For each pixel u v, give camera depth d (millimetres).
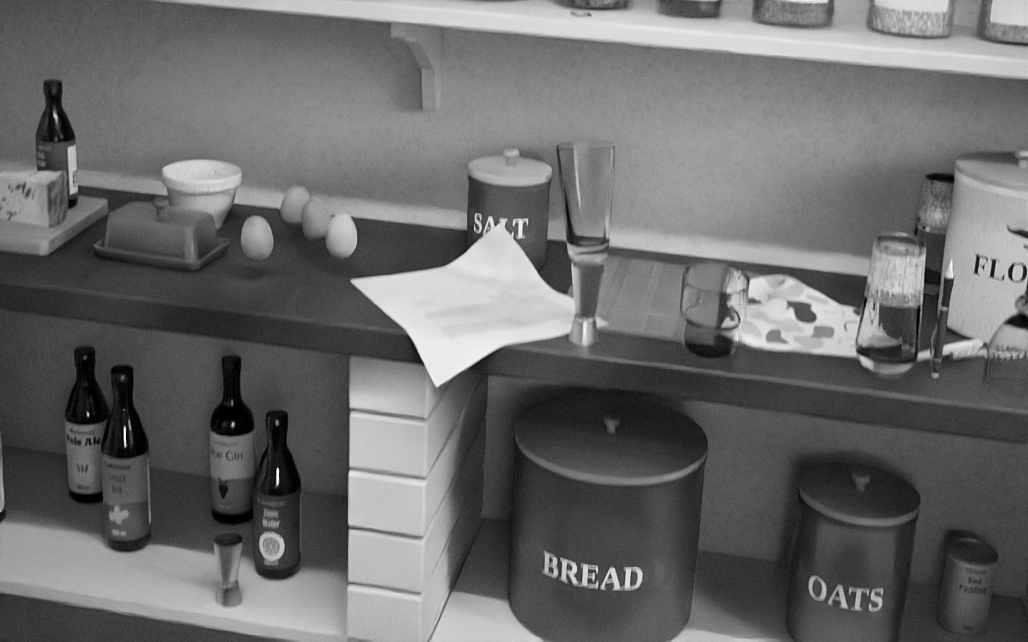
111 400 2501
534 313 1942
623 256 2192
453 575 2230
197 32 2279
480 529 2375
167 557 2242
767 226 2185
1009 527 2242
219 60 2285
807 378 1786
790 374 1795
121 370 2189
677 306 1986
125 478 2209
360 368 1922
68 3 2309
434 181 2270
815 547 2043
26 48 2346
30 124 2383
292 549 2192
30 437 2555
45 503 2379
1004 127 2075
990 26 1907
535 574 2067
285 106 2285
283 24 2247
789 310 1962
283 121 2292
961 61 1822
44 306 1957
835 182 2146
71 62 2337
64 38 2327
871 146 2120
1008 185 1861
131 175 2372
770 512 2315
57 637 2667
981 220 1896
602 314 1941
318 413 2427
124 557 2236
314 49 2249
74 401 2341
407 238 2218
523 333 1874
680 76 2147
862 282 2137
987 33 1913
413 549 1986
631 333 1886
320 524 2363
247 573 2211
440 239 2222
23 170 2409
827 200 2155
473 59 2203
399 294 1985
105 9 2299
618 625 2041
